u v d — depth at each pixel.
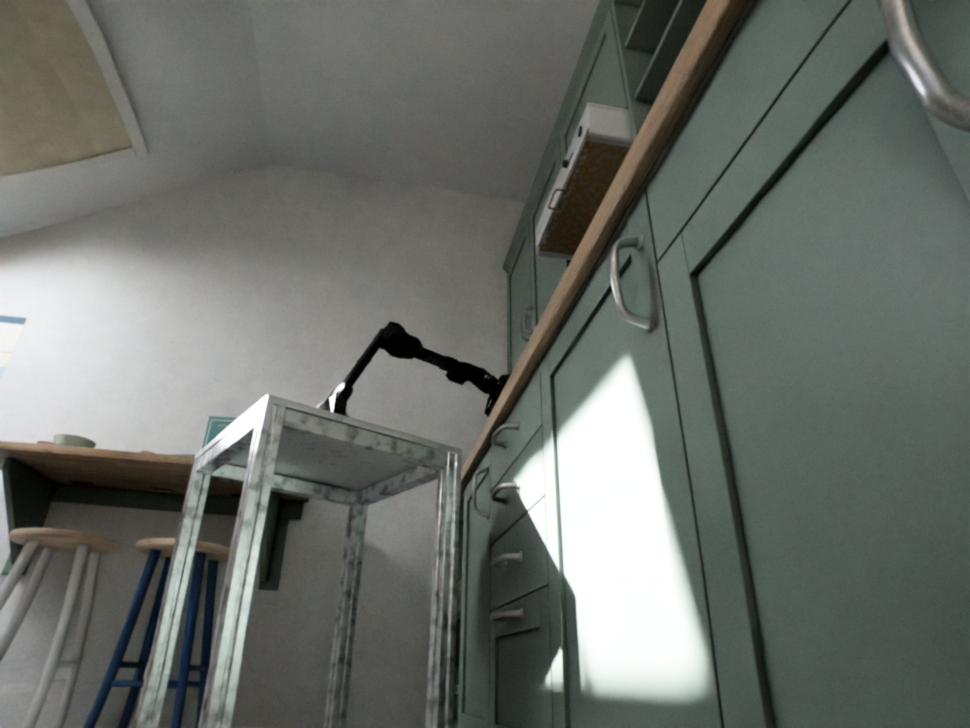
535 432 1.201
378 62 2.626
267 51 2.580
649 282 0.738
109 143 2.571
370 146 3.051
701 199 0.630
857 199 0.419
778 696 0.447
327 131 2.971
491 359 2.861
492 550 1.499
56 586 2.114
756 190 0.533
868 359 0.397
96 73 2.303
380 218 3.132
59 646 1.747
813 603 0.423
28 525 2.107
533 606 1.096
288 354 2.687
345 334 2.784
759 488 0.501
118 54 2.294
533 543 1.136
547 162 2.438
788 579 0.452
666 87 0.684
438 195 3.275
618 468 0.794
